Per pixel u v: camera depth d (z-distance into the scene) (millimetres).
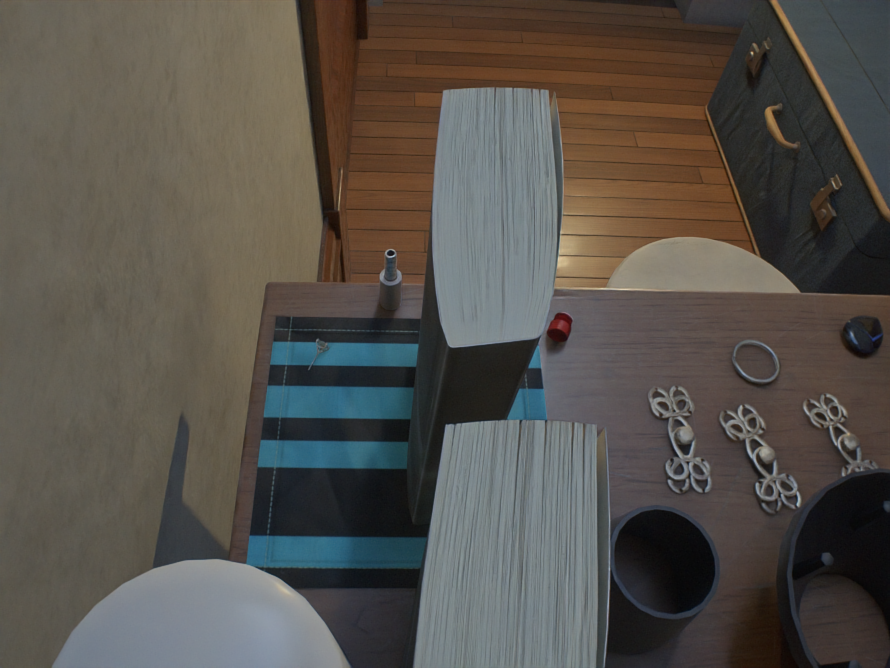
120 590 111
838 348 404
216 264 441
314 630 109
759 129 1399
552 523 158
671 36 1841
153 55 314
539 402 372
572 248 1399
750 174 1440
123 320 290
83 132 246
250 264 543
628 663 303
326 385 370
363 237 1384
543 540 156
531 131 230
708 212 1479
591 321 404
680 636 310
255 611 108
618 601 268
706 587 276
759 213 1403
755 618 316
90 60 248
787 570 266
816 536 303
